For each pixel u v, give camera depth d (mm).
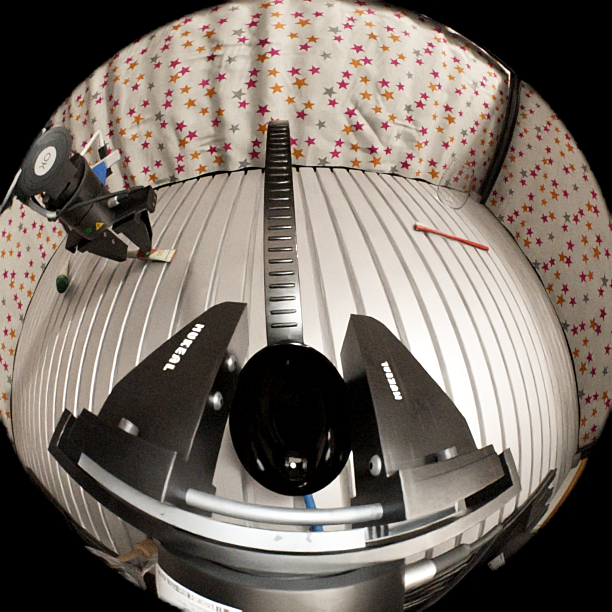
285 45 161
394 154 416
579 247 138
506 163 311
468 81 147
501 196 392
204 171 427
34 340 166
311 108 314
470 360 199
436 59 126
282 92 277
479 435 151
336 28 109
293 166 544
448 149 366
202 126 319
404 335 219
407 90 247
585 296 142
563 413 128
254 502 135
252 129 353
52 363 159
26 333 163
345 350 100
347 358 94
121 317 211
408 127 343
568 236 173
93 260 271
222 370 66
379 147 392
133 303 230
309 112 323
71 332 190
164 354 63
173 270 253
